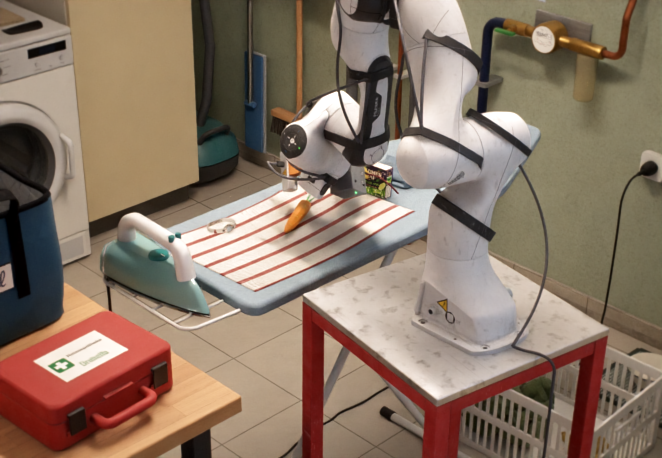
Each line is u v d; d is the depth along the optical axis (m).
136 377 2.050
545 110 3.819
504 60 3.869
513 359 2.138
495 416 3.257
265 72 4.657
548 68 3.755
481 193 2.126
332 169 2.540
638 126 3.591
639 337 3.848
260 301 2.358
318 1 4.392
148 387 2.082
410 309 2.281
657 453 3.354
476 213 2.127
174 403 2.096
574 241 3.916
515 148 2.105
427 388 2.058
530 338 2.198
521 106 3.883
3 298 2.198
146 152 4.354
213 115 5.085
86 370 2.022
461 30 2.073
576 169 3.811
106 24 4.031
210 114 5.098
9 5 4.048
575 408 2.325
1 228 2.145
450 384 2.070
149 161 4.380
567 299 4.011
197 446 2.145
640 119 3.578
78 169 4.091
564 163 3.837
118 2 4.033
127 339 2.107
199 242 2.562
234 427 3.432
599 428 3.046
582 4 3.586
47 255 2.238
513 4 3.768
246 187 4.783
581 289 3.964
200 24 4.937
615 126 3.650
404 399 3.116
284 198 2.748
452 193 2.162
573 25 3.619
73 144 3.932
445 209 2.138
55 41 3.839
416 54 2.076
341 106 2.348
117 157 4.268
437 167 2.035
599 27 3.571
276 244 2.559
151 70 4.236
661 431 3.442
